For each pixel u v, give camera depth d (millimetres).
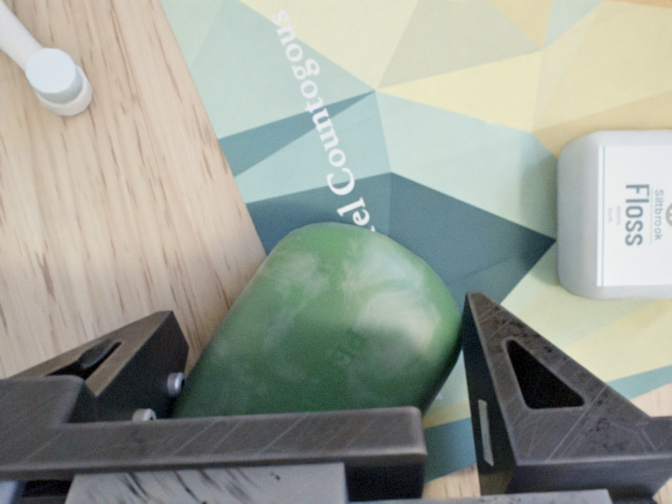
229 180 143
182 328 146
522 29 141
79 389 84
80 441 76
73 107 134
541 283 145
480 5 140
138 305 145
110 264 144
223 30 140
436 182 143
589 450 93
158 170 143
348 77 141
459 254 145
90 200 143
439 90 142
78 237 143
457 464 149
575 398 104
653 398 149
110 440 75
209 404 116
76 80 126
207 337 146
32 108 141
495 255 145
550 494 72
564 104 142
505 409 101
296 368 114
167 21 140
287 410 115
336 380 115
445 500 73
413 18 140
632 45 141
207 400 116
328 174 143
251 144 142
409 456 71
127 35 140
